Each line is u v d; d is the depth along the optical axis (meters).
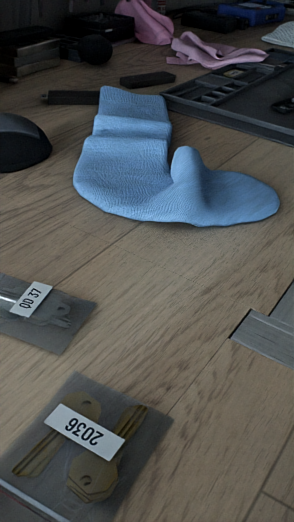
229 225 0.419
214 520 0.217
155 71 0.796
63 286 0.343
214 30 1.107
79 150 0.526
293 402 0.275
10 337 0.301
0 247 0.375
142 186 0.452
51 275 0.352
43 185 0.458
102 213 0.425
